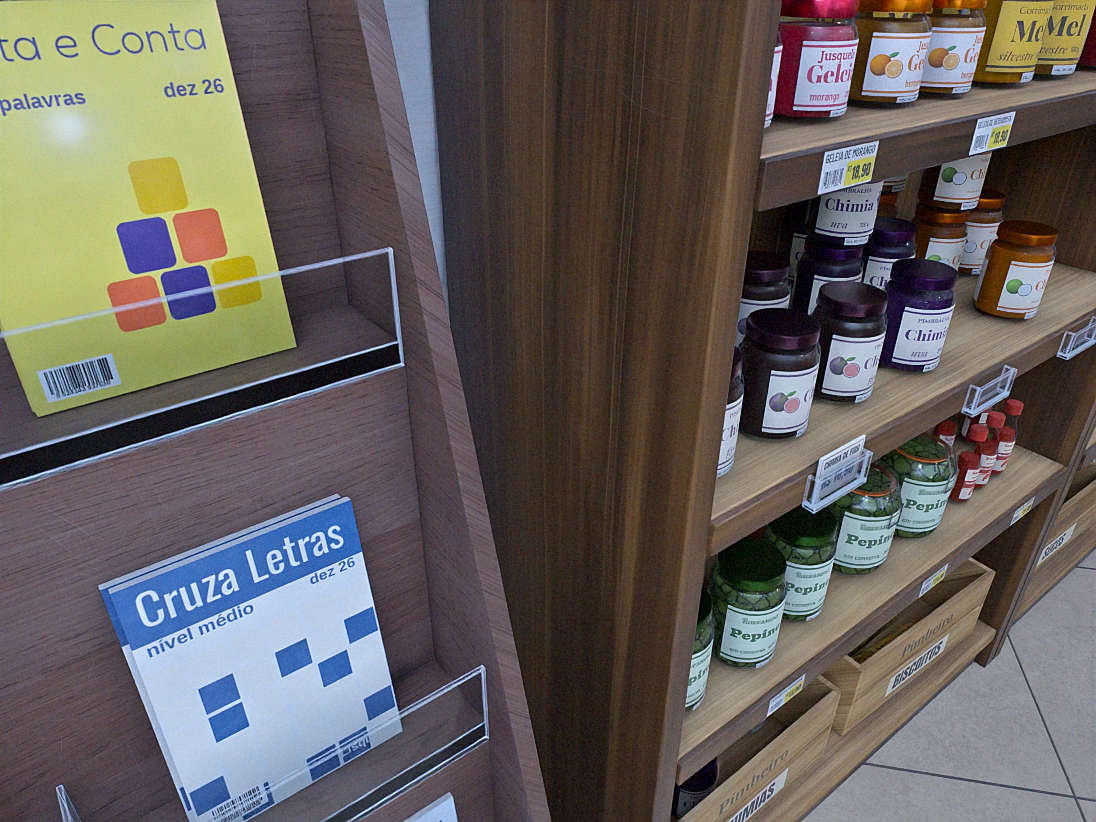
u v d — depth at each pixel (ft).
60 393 1.534
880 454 2.537
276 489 1.771
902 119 1.972
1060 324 3.200
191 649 1.711
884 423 2.529
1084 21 2.489
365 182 1.712
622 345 2.004
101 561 1.588
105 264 1.525
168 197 1.561
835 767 3.930
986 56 2.377
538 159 2.048
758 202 1.642
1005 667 4.896
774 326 2.288
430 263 1.674
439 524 1.983
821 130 1.847
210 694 1.765
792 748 3.622
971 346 3.018
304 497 1.826
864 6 2.012
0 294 1.436
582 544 2.475
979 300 3.272
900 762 4.321
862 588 3.313
